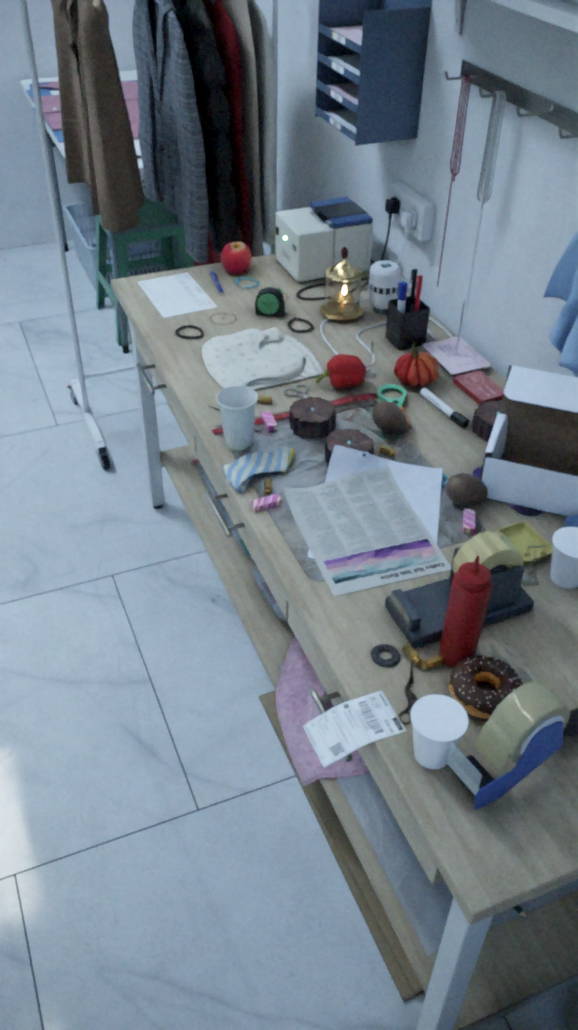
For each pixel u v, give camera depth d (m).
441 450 1.763
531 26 1.653
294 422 1.776
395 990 1.695
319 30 2.096
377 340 2.095
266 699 2.195
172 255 3.767
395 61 1.979
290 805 1.992
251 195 2.572
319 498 1.639
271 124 2.403
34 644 2.342
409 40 1.962
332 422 1.787
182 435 3.075
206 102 2.316
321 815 1.956
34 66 2.310
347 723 1.261
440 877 1.213
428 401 1.898
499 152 1.833
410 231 2.182
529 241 1.810
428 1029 1.413
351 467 1.676
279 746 2.111
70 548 2.628
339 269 2.096
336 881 1.858
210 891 1.838
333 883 1.855
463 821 1.145
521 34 1.684
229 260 2.312
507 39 1.726
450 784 1.186
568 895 1.637
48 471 2.909
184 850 1.906
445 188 2.053
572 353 1.626
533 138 1.723
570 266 1.649
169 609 2.445
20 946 1.748
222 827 1.949
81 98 2.393
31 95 3.588
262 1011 1.663
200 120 2.404
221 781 2.036
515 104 1.741
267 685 2.250
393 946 1.741
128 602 2.463
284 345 2.062
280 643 2.094
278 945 1.756
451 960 1.242
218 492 1.852
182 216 2.597
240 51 2.353
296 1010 1.666
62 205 4.193
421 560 1.517
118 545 2.641
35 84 2.335
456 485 1.595
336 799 1.782
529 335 1.885
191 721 2.162
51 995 1.679
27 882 1.847
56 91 3.647
